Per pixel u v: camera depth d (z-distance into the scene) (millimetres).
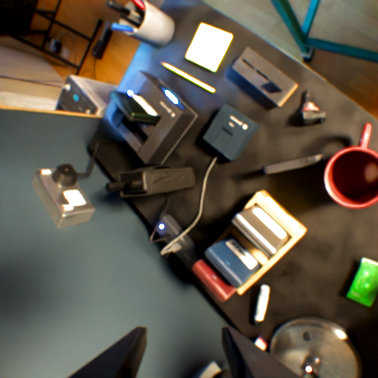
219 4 1265
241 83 498
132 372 67
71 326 425
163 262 667
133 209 757
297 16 1074
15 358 343
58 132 827
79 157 793
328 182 361
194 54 536
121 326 476
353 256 422
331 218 437
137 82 554
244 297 544
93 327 445
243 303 547
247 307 543
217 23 509
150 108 542
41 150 716
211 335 573
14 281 424
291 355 477
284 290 495
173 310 571
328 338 438
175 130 536
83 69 1897
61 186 596
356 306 425
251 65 473
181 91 574
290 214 475
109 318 475
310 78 429
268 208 458
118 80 1705
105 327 458
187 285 652
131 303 527
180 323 554
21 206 545
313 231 456
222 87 521
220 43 502
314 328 451
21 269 447
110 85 1394
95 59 1813
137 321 503
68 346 397
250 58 459
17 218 518
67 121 906
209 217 571
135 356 73
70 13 1934
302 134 449
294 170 464
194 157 575
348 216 421
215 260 430
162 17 527
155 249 686
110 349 74
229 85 512
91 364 63
